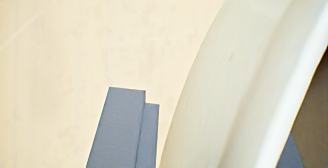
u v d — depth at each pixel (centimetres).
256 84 7.7
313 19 7.0
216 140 8.6
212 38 10.6
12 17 16.5
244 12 9.6
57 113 17.1
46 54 16.8
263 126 7.0
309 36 6.9
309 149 17.4
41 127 17.0
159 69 17.7
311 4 7.2
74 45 17.0
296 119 17.1
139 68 17.5
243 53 8.9
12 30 16.5
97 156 7.0
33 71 16.8
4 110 16.7
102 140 7.4
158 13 17.5
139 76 17.5
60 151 17.2
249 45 8.8
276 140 6.8
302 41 7.0
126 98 8.7
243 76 8.6
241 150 7.3
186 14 17.7
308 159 17.4
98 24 17.1
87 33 17.0
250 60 8.6
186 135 9.8
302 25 7.1
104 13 17.1
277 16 8.4
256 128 7.1
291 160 7.4
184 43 17.8
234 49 9.2
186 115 10.2
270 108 7.0
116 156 7.1
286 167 7.2
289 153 7.6
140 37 17.4
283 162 7.3
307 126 17.3
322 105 17.3
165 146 11.4
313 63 6.9
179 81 17.9
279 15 8.4
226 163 7.7
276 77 7.2
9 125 16.8
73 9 16.9
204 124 9.2
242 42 9.1
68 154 17.3
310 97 17.2
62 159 17.2
